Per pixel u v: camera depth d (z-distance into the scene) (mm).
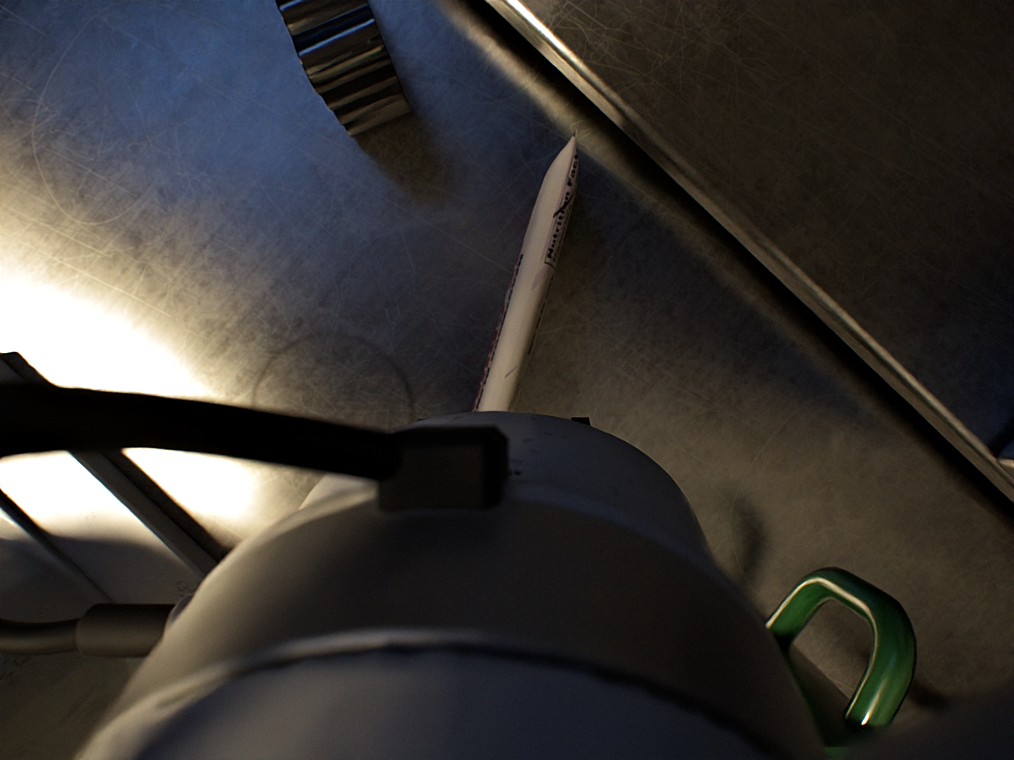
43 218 256
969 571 261
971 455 236
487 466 60
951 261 225
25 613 217
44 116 253
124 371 259
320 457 56
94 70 252
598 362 257
